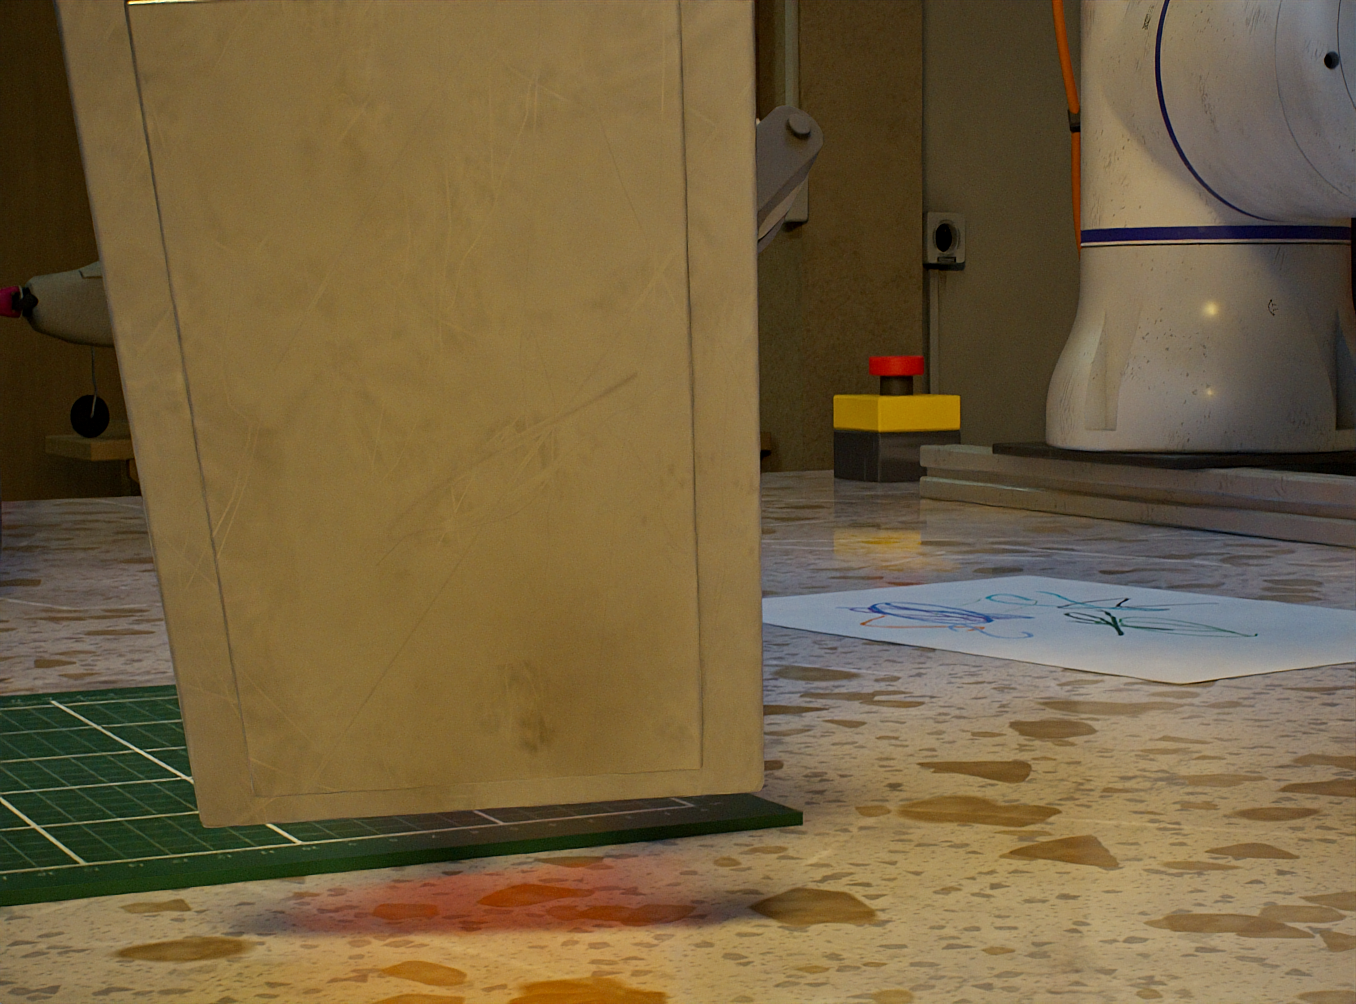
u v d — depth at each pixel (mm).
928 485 1779
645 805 678
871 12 3880
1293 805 690
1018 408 4334
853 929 557
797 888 596
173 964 531
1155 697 880
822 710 857
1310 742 788
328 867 615
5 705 858
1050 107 4340
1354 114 1361
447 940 550
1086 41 1612
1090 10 1605
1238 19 1425
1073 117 1662
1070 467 1630
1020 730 814
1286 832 655
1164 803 694
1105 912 571
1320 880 601
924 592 1198
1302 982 511
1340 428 1575
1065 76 1651
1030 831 659
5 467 5194
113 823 660
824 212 3856
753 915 570
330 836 641
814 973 521
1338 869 612
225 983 516
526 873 614
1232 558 1353
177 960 535
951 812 684
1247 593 1191
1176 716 839
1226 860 623
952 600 1165
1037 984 511
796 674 941
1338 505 1412
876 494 1824
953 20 4245
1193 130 1496
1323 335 1573
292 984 515
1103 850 635
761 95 3928
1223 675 926
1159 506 1551
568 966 527
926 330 4244
